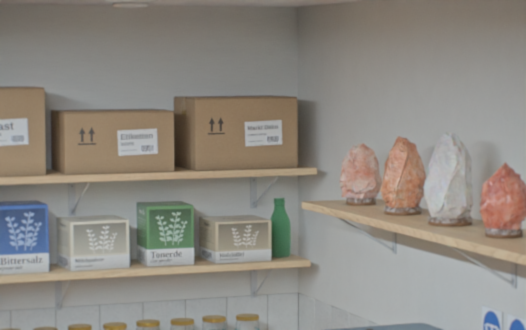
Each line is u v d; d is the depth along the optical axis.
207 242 5.151
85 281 5.135
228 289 5.317
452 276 4.276
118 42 5.119
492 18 4.016
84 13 5.072
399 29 4.557
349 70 4.922
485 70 4.060
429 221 3.975
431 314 4.408
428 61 4.380
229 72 5.264
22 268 4.858
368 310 4.833
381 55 4.684
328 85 5.092
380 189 4.534
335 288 5.085
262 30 5.296
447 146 3.946
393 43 4.600
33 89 4.755
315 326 5.264
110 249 4.952
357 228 4.577
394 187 4.197
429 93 4.380
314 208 4.541
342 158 4.997
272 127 5.037
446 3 4.263
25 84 5.019
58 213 5.087
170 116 4.906
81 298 5.135
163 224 5.014
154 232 5.006
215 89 5.250
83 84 5.087
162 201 5.170
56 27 5.042
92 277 4.894
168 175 4.897
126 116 4.860
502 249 3.474
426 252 4.427
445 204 3.912
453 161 3.926
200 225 5.220
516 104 3.909
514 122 3.921
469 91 4.149
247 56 5.283
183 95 5.212
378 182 4.514
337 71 5.016
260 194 5.335
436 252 4.366
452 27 4.233
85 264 4.921
